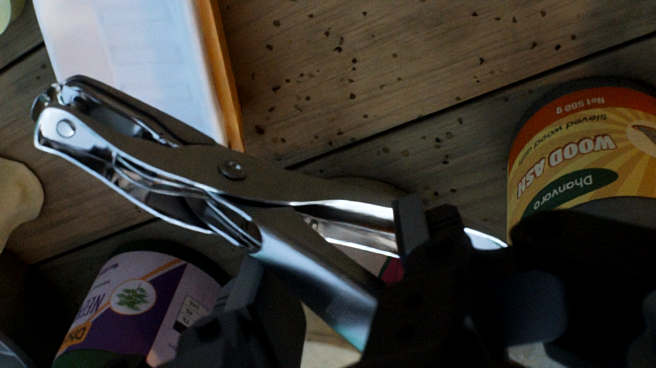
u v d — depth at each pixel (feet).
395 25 1.321
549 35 1.275
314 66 1.402
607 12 1.226
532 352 1.121
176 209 0.575
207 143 0.600
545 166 1.189
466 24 1.294
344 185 0.631
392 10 1.304
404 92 1.400
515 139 1.359
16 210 1.647
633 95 1.240
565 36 1.270
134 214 1.722
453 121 1.419
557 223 0.420
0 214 1.603
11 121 1.620
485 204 1.523
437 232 0.528
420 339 0.322
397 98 1.411
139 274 1.664
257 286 0.523
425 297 0.358
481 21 1.285
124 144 0.551
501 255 0.451
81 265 1.870
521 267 0.426
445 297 0.350
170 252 1.724
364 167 1.522
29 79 1.539
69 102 0.576
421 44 1.334
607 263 0.352
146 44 1.345
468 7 1.273
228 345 0.405
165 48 1.337
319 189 0.611
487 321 0.439
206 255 1.760
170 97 1.397
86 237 1.802
